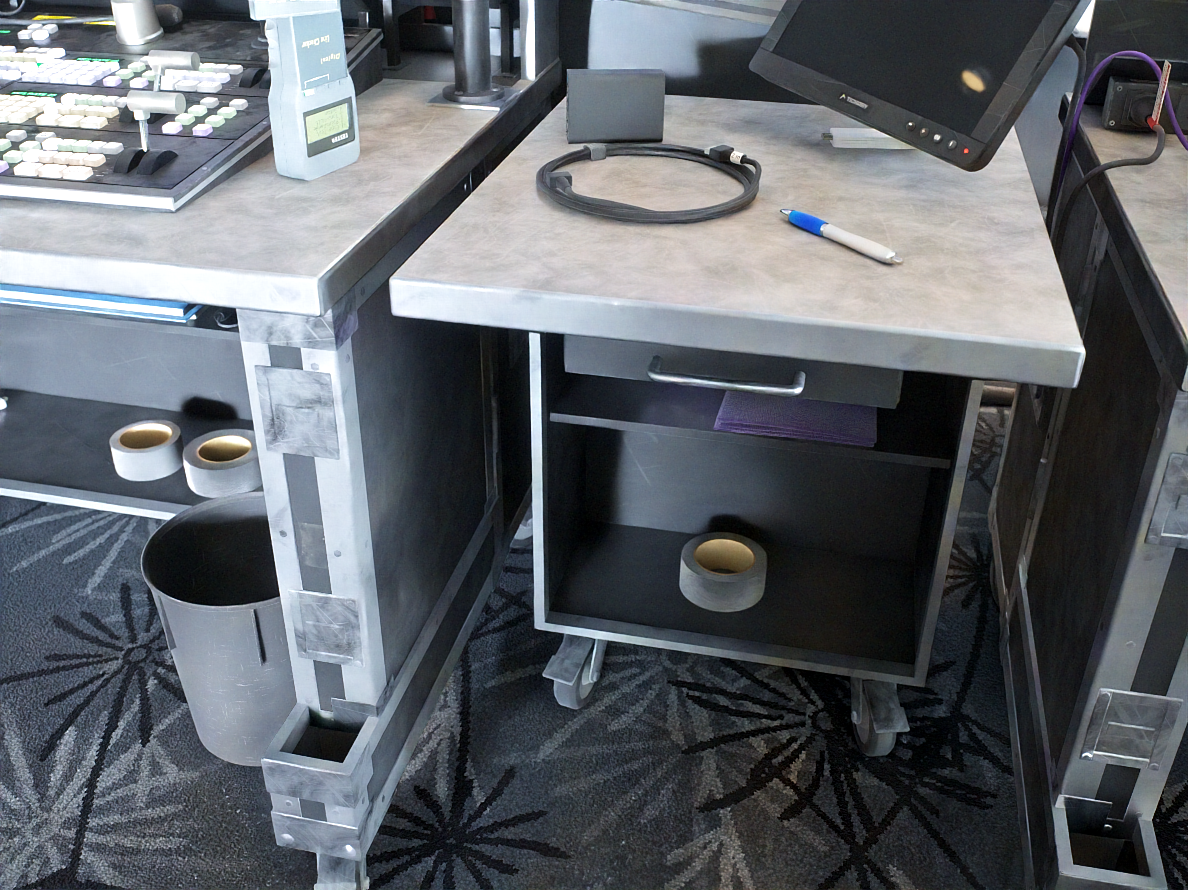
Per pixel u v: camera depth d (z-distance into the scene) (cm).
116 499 173.1
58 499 173.8
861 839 138.6
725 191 109.3
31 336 196.0
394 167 114.4
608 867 134.8
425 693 134.3
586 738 152.5
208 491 173.7
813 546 164.7
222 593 155.8
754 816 141.5
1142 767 105.6
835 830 139.7
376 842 137.4
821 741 152.4
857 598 155.4
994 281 91.6
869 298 88.4
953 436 133.6
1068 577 118.0
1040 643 127.5
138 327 158.9
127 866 133.7
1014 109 102.3
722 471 161.9
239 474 173.3
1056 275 92.9
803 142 123.3
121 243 96.5
